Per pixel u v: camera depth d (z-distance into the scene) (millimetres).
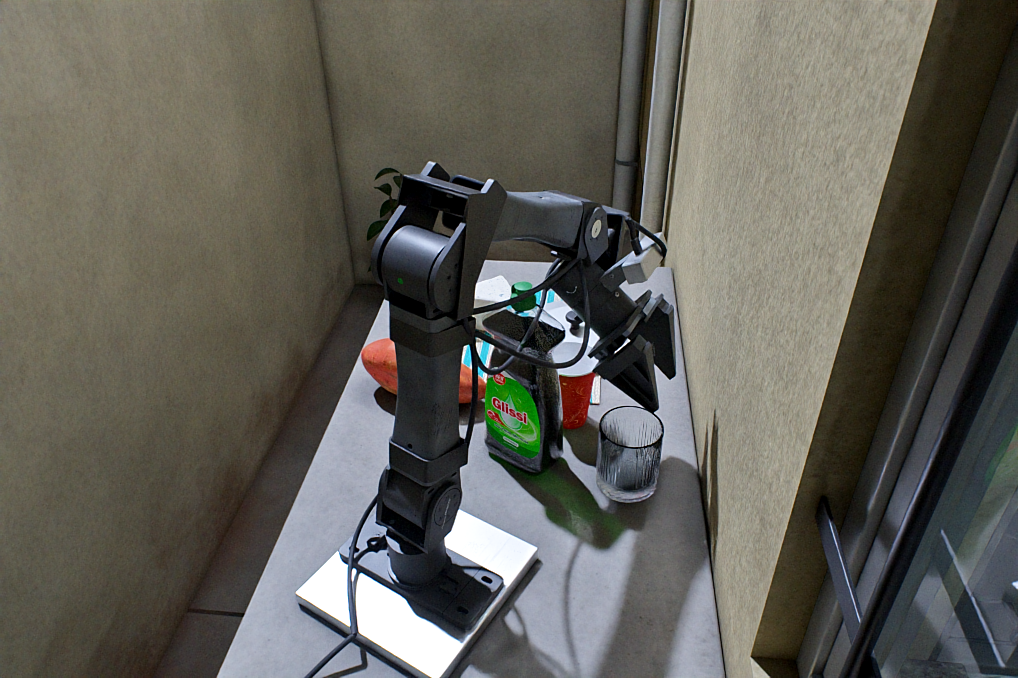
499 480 1031
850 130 502
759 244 752
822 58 572
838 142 526
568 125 2890
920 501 392
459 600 846
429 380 741
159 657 1915
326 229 2987
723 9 1039
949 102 410
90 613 1632
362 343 3028
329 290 3057
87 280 1569
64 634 1551
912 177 436
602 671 805
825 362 530
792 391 609
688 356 1214
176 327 1921
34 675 1470
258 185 2355
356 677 804
